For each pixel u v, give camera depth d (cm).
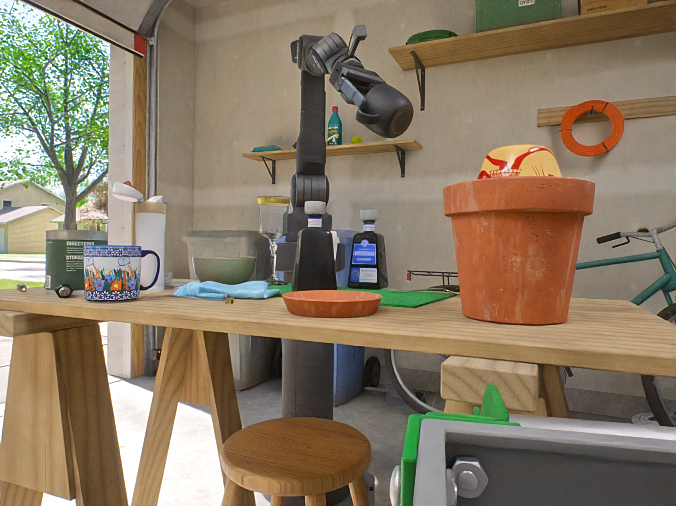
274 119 313.8
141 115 292.2
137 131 289.5
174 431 207.4
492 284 59.4
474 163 260.8
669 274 193.6
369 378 261.8
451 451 14.1
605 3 212.2
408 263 276.5
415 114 274.4
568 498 13.4
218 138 332.8
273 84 314.0
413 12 274.7
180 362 126.4
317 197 144.6
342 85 92.9
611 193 233.8
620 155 232.2
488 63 257.6
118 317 68.2
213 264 103.8
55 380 79.6
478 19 231.0
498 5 227.0
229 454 85.2
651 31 223.3
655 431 23.2
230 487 84.8
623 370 43.3
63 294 80.8
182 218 331.9
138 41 282.6
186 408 237.1
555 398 83.3
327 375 146.9
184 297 83.8
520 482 13.7
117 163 293.2
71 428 80.0
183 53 330.1
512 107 252.6
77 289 87.9
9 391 84.1
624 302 87.4
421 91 267.2
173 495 154.0
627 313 71.6
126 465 174.6
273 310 69.4
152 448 124.6
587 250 238.2
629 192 230.7
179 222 329.2
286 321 59.1
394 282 280.0
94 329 88.2
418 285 274.1
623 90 231.5
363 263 103.1
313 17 301.6
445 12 267.1
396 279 279.5
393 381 232.4
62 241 87.1
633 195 230.0
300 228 142.6
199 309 69.4
